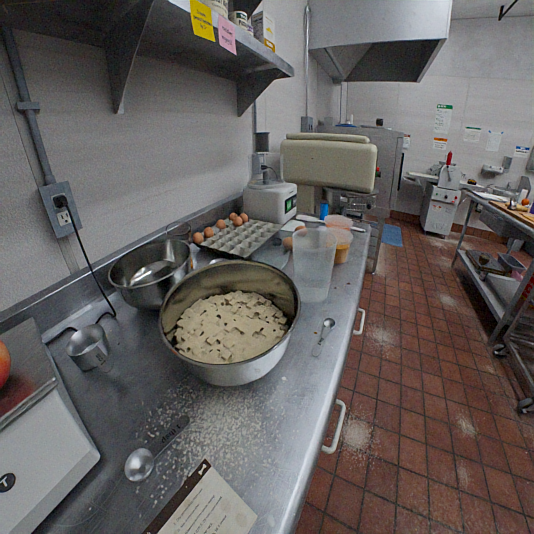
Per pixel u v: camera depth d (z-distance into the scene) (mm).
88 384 324
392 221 3873
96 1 312
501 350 1188
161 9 383
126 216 617
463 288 1994
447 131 2951
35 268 400
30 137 345
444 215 2990
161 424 284
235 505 204
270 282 462
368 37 1363
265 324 387
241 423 296
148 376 355
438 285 2079
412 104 3086
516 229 1278
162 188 727
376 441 944
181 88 689
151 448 243
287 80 1413
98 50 421
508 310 1175
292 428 288
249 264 477
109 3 327
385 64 2193
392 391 1174
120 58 415
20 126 325
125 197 601
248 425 293
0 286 337
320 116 2271
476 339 1403
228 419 300
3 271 340
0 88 282
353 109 3634
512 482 650
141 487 210
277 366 388
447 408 1014
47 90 352
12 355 242
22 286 377
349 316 492
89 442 215
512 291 1455
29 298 379
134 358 387
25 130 334
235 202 1097
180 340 354
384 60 2179
